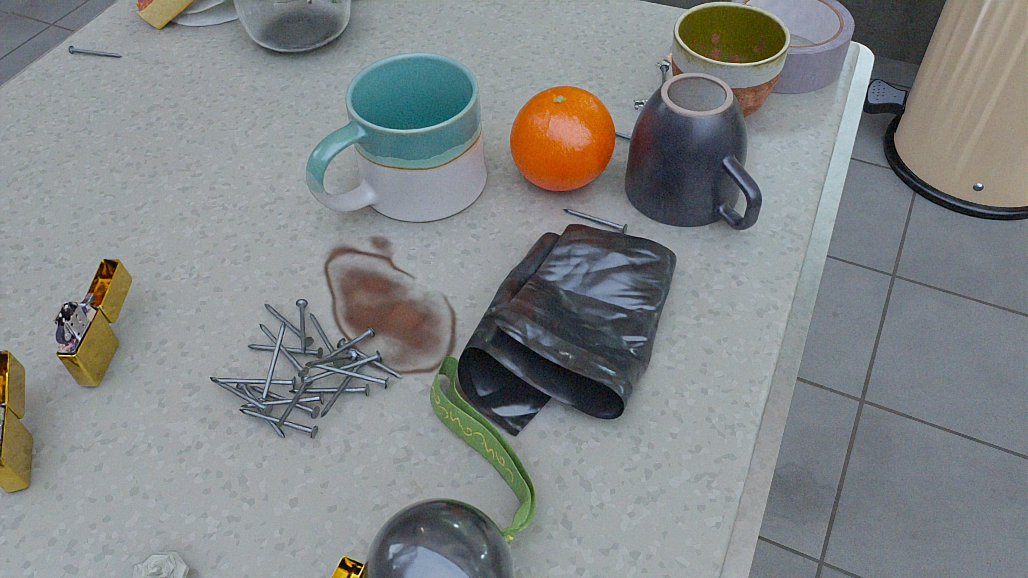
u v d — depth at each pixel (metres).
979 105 1.507
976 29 1.449
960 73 1.510
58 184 0.663
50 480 0.492
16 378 0.506
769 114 0.700
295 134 0.697
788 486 1.275
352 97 0.599
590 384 0.522
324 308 0.573
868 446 1.316
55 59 0.778
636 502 0.474
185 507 0.478
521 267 0.573
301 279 0.591
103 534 0.469
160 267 0.602
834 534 1.223
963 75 1.506
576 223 0.621
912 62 1.976
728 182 0.593
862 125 1.833
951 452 1.306
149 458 0.500
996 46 1.430
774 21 0.660
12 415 0.488
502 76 0.744
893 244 1.598
